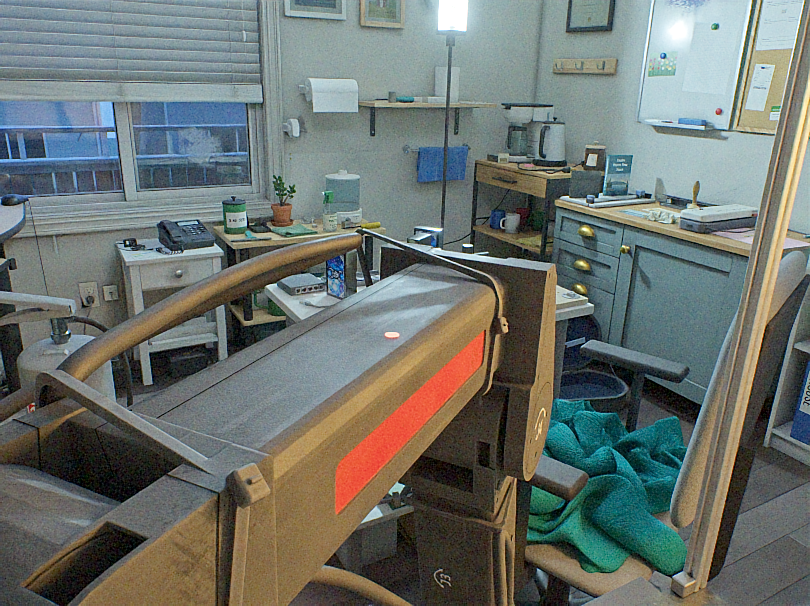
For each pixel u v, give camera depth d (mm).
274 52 2888
